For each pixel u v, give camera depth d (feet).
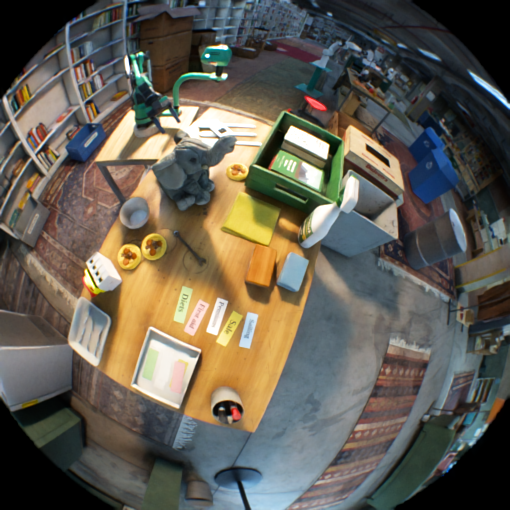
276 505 1.797
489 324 4.218
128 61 1.145
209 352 1.549
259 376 1.560
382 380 4.142
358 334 4.483
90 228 3.835
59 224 3.574
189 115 2.663
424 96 9.932
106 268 1.322
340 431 3.419
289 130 2.258
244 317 1.715
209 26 6.291
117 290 1.520
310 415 3.539
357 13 6.797
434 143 6.983
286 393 3.677
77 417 1.803
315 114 7.326
